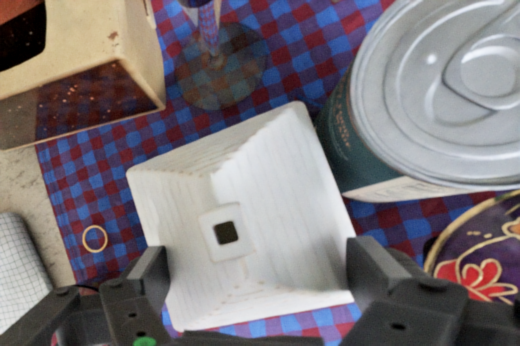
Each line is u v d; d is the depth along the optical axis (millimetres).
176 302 155
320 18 194
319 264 121
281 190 122
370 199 166
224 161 118
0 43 282
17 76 176
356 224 187
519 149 92
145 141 241
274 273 112
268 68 205
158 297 136
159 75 212
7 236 267
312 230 124
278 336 78
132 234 246
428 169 101
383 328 63
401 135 103
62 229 272
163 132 235
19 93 181
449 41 98
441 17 98
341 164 141
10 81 178
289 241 118
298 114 137
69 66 163
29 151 285
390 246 181
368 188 142
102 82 179
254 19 208
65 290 117
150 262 133
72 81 174
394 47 104
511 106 92
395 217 180
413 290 81
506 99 92
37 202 283
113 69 166
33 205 285
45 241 280
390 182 119
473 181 96
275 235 116
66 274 272
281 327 205
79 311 114
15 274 269
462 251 128
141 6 194
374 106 106
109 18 154
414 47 101
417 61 101
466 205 168
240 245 106
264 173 121
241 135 130
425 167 101
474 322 73
